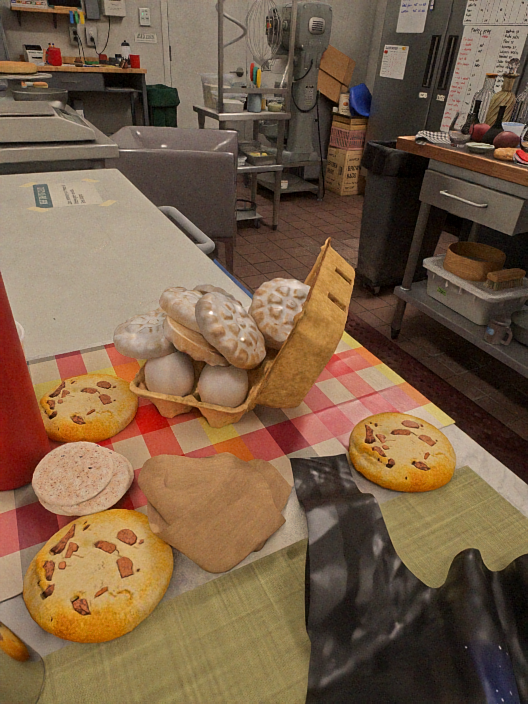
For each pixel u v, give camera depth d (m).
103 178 1.222
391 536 0.322
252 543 0.291
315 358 0.334
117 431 0.391
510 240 2.184
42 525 0.320
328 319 0.329
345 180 4.342
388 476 0.350
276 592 0.286
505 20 2.831
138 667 0.248
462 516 0.339
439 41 3.263
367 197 2.458
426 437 0.377
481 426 1.759
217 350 0.354
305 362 0.337
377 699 0.213
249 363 0.355
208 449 0.386
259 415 0.424
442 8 3.189
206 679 0.245
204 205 2.385
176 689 0.241
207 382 0.380
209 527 0.281
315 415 0.428
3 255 0.781
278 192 3.354
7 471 0.330
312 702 0.232
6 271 0.731
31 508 0.330
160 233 0.903
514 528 0.332
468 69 3.116
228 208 2.401
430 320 2.458
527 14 2.713
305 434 0.406
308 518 0.295
